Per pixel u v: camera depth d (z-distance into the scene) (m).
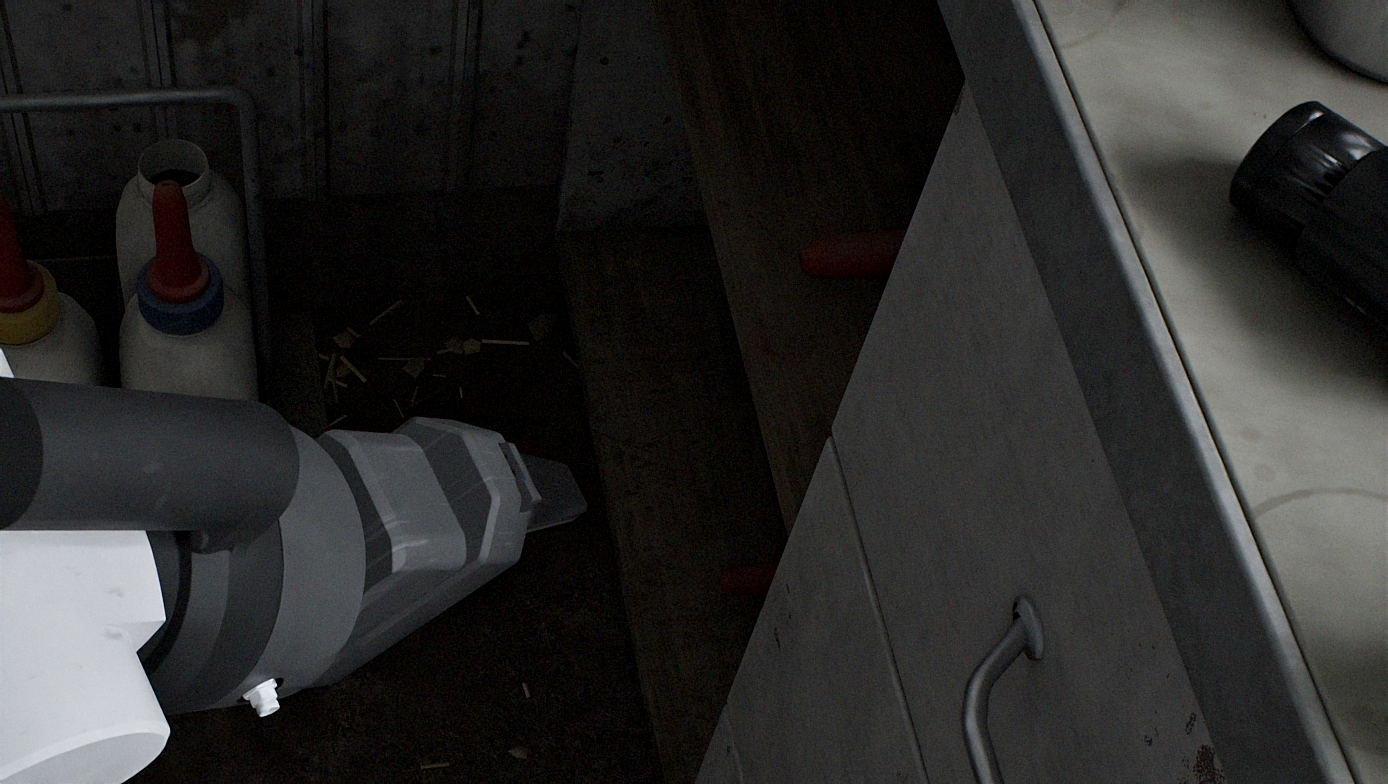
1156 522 0.448
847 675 0.781
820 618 0.813
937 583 0.668
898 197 1.032
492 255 1.578
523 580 1.472
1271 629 0.402
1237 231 0.462
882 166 1.044
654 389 1.442
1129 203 0.466
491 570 0.574
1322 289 0.453
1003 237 0.587
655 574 1.351
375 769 1.379
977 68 0.534
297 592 0.490
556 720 1.407
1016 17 0.505
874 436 0.724
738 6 1.109
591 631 1.450
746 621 1.333
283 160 1.450
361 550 0.515
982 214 0.602
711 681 1.306
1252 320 0.447
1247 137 0.480
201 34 1.331
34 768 0.401
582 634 1.448
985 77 0.529
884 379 0.707
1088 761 0.554
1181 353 0.441
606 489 1.393
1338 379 0.438
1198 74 0.492
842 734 0.794
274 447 0.448
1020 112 0.507
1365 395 0.436
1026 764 0.600
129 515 0.411
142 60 1.346
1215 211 0.466
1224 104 0.486
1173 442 0.437
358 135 1.436
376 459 0.541
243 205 1.490
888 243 0.929
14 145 1.398
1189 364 0.439
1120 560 0.523
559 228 1.519
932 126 1.063
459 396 1.567
